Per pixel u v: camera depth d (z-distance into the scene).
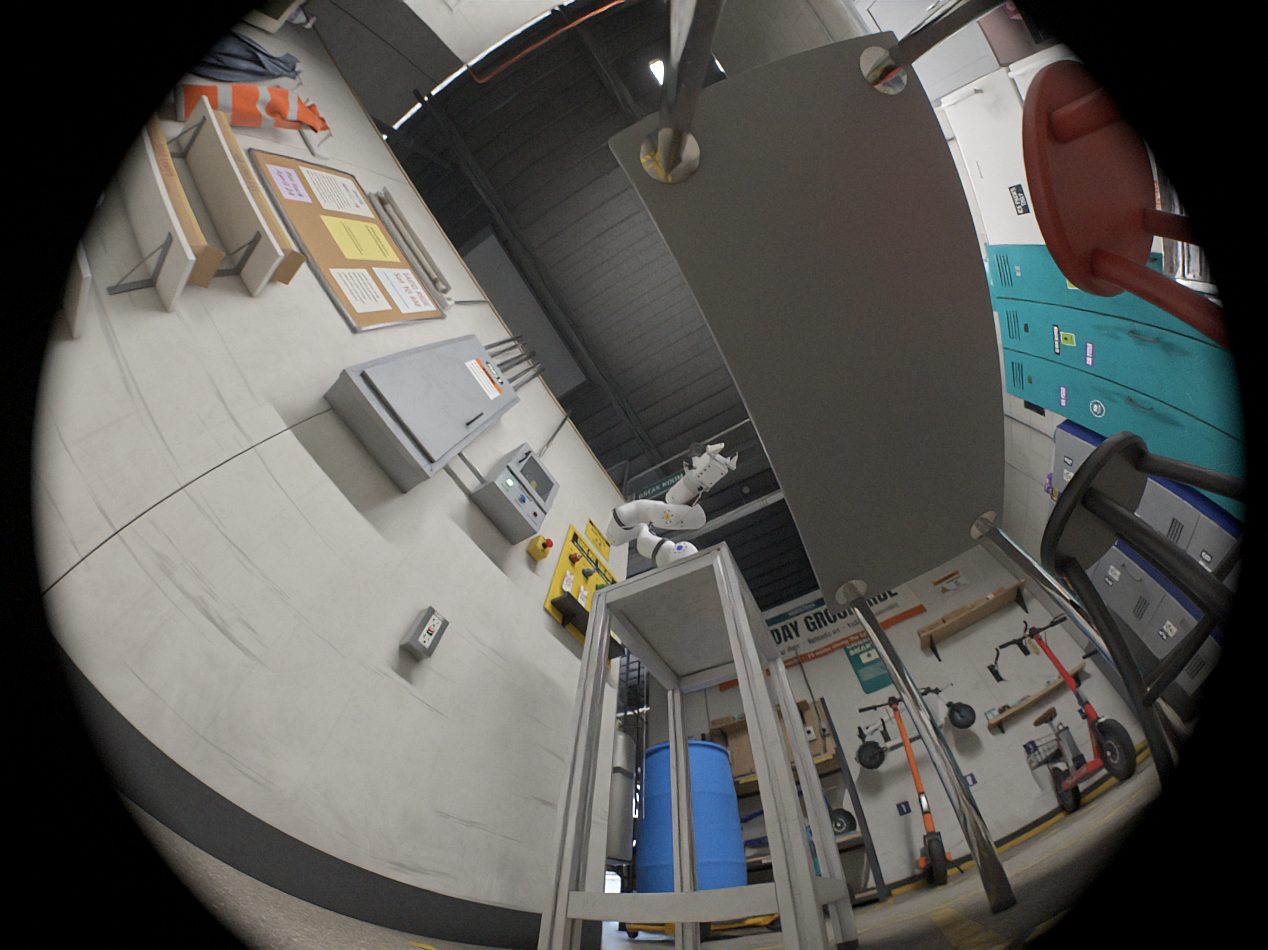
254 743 0.370
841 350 0.557
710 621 0.881
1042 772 1.406
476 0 0.977
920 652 2.767
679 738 0.843
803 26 1.551
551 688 1.132
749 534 5.901
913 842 1.636
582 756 0.500
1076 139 0.140
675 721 0.897
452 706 0.782
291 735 0.436
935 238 0.454
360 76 2.050
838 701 2.875
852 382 0.583
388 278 1.232
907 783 2.005
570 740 0.535
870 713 2.624
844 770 1.988
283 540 0.592
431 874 0.484
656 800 1.395
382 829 0.472
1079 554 0.402
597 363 4.571
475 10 1.043
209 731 0.312
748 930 1.237
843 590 0.820
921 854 1.488
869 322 0.532
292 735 0.438
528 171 3.523
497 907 0.532
